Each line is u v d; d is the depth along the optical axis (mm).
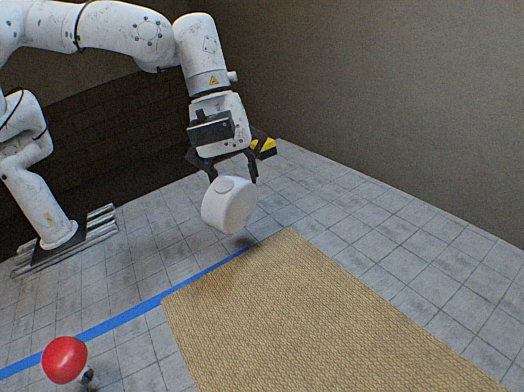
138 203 855
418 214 561
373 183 693
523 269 374
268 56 2024
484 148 936
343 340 370
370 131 1467
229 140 468
